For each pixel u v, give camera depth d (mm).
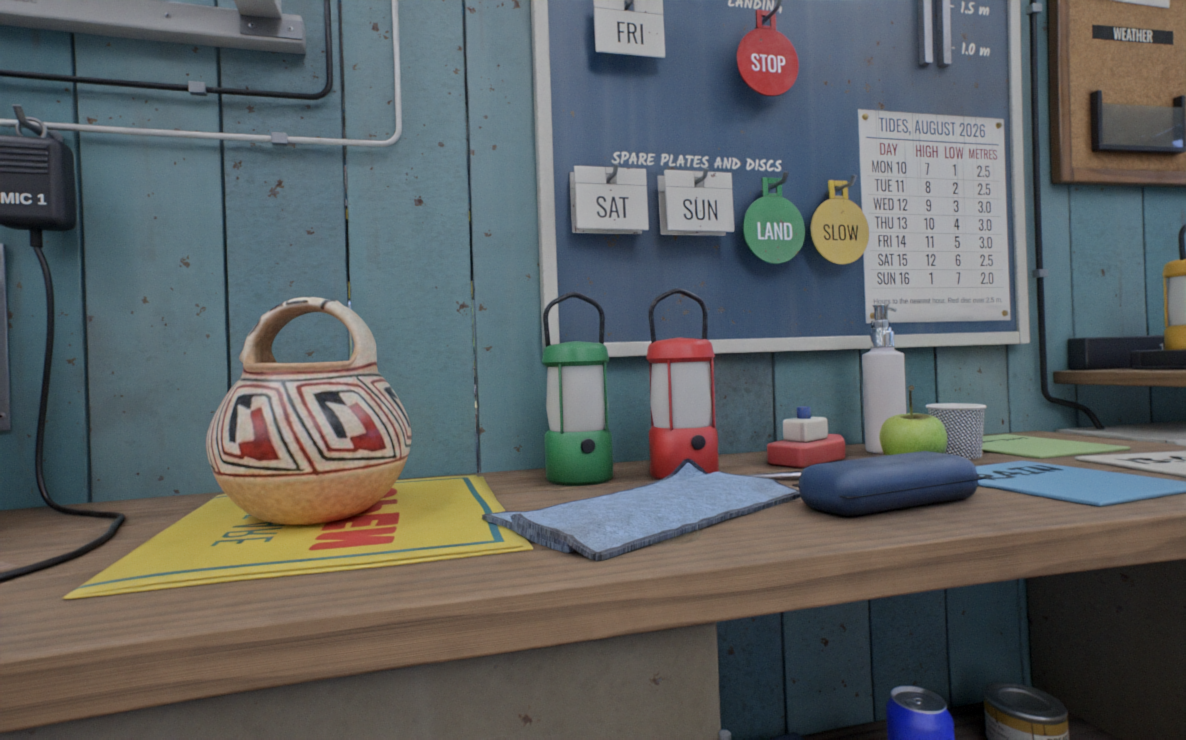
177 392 690
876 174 893
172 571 404
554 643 365
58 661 305
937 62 923
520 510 559
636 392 820
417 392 753
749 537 450
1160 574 799
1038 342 983
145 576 397
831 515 503
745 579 395
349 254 737
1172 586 788
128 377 679
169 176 691
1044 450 761
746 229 814
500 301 778
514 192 784
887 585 420
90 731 321
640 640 393
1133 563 472
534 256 789
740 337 839
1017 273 948
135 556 448
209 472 696
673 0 822
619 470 746
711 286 830
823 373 888
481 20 777
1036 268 969
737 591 393
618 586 374
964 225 929
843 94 883
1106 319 1016
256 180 712
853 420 898
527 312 786
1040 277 965
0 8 631
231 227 705
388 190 748
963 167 930
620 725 389
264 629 327
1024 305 949
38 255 626
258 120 714
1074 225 1003
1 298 648
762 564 398
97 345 672
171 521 564
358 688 352
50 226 624
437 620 349
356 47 741
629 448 816
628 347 795
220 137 690
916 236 908
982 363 956
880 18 900
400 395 748
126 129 668
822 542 432
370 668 340
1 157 608
